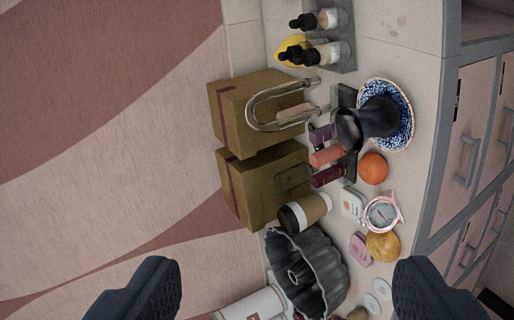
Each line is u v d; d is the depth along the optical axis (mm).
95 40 543
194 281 920
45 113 545
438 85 378
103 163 652
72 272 704
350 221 668
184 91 683
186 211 809
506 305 1152
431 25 350
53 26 487
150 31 593
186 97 691
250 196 679
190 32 635
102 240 718
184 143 733
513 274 1112
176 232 819
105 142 637
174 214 795
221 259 936
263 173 678
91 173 645
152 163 712
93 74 569
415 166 464
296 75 654
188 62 661
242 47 688
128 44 581
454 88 389
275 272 894
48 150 575
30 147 550
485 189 695
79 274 717
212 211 850
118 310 74
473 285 1187
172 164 739
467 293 76
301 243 716
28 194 580
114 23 549
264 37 704
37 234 621
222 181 776
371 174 507
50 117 553
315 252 703
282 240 888
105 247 729
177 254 849
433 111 401
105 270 753
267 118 637
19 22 445
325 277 684
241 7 646
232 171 684
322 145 656
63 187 621
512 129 573
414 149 455
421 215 482
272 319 1017
